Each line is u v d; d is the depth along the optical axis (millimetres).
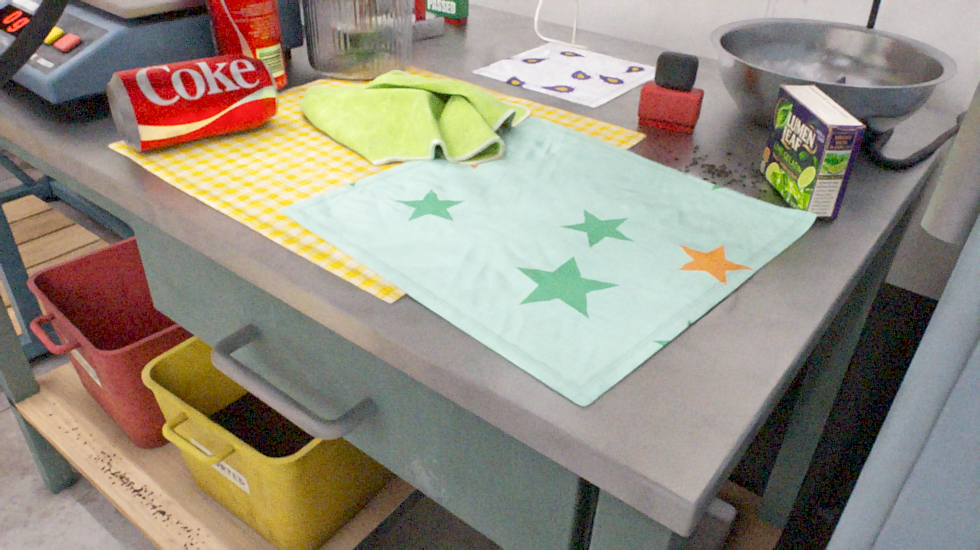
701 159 616
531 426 358
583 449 341
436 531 1003
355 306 425
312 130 636
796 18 753
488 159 592
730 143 647
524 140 630
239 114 595
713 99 741
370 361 449
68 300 1174
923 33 744
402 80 634
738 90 655
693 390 374
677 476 326
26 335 1564
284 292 455
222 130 599
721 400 369
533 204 533
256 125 617
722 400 369
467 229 499
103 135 615
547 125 661
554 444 353
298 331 490
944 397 213
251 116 603
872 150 629
